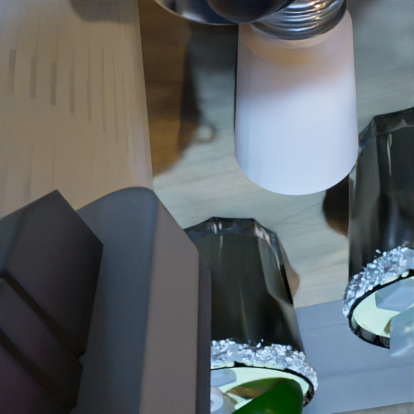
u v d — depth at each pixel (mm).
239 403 541
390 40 429
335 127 404
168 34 420
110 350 51
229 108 465
